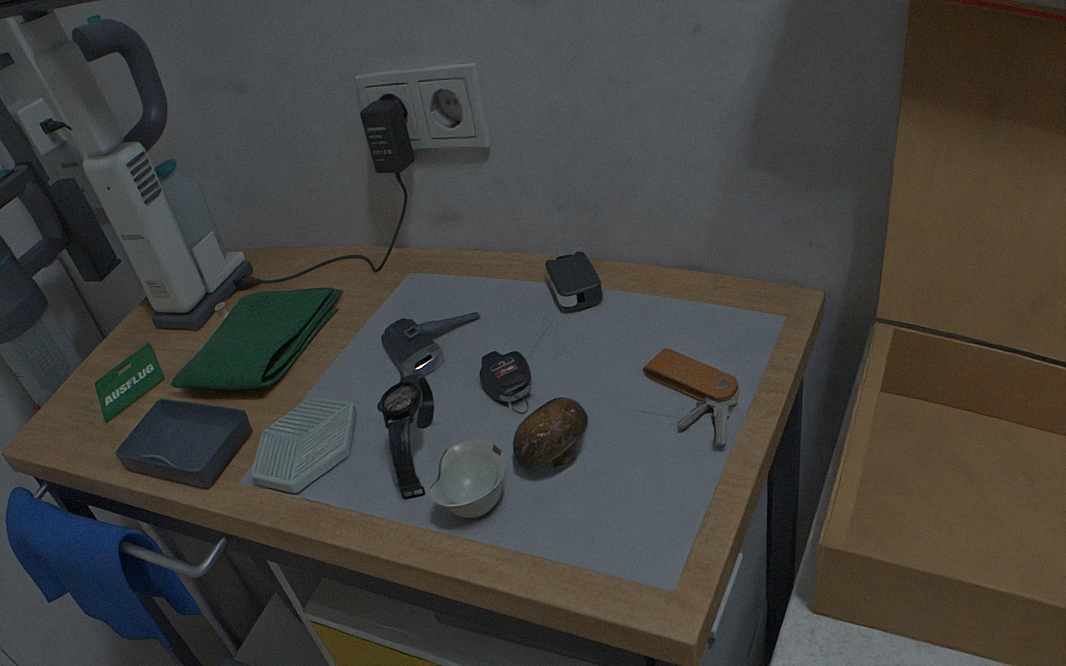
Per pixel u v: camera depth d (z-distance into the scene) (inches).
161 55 27.50
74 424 28.53
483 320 28.12
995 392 23.78
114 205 26.37
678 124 24.69
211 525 24.98
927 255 22.13
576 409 22.44
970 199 20.88
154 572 28.95
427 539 22.39
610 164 26.68
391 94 27.01
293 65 26.52
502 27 23.52
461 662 27.19
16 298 31.58
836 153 23.64
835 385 30.74
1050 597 20.64
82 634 48.93
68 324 42.13
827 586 20.03
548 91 25.05
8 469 40.46
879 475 23.37
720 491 22.47
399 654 28.32
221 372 26.67
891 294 23.07
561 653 26.91
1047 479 22.95
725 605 29.49
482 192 29.21
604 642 21.24
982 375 23.52
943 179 20.87
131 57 24.64
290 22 25.03
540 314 27.96
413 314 28.93
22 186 31.15
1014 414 24.09
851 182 24.23
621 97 24.50
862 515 22.57
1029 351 22.40
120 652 52.85
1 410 39.10
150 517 26.97
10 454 28.15
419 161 28.82
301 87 27.26
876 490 23.05
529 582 21.23
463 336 27.69
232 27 25.72
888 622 20.21
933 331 27.30
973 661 19.91
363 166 29.69
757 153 24.60
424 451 24.44
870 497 22.92
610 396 25.05
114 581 26.69
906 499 22.80
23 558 29.71
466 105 25.95
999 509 22.40
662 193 26.96
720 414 23.70
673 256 28.88
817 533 22.48
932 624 19.68
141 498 25.68
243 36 25.93
